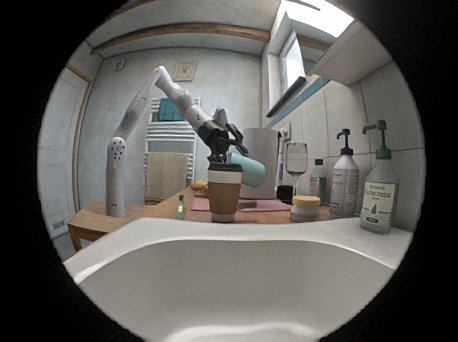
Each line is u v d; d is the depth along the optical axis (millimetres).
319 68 301
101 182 1492
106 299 60
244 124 1571
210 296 172
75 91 1103
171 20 1013
